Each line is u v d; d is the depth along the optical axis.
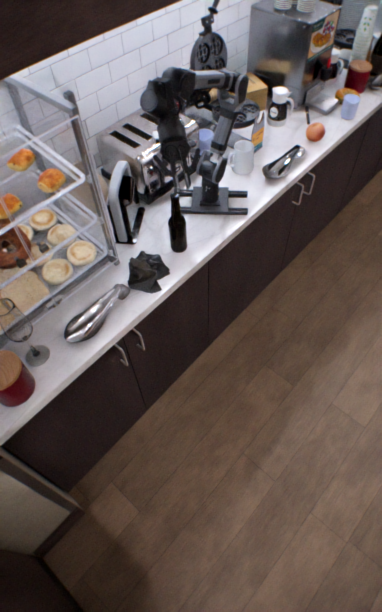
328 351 2.135
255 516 1.697
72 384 1.240
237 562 1.601
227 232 1.460
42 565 1.536
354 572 1.567
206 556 1.615
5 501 1.165
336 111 1.903
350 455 1.830
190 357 1.922
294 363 2.098
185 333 1.713
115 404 1.557
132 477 1.795
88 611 1.512
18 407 1.094
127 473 1.805
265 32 1.751
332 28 1.736
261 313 2.280
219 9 1.720
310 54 1.717
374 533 1.645
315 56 1.758
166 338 1.590
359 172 2.439
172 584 1.561
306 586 1.546
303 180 1.802
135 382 1.589
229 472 1.799
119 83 1.546
